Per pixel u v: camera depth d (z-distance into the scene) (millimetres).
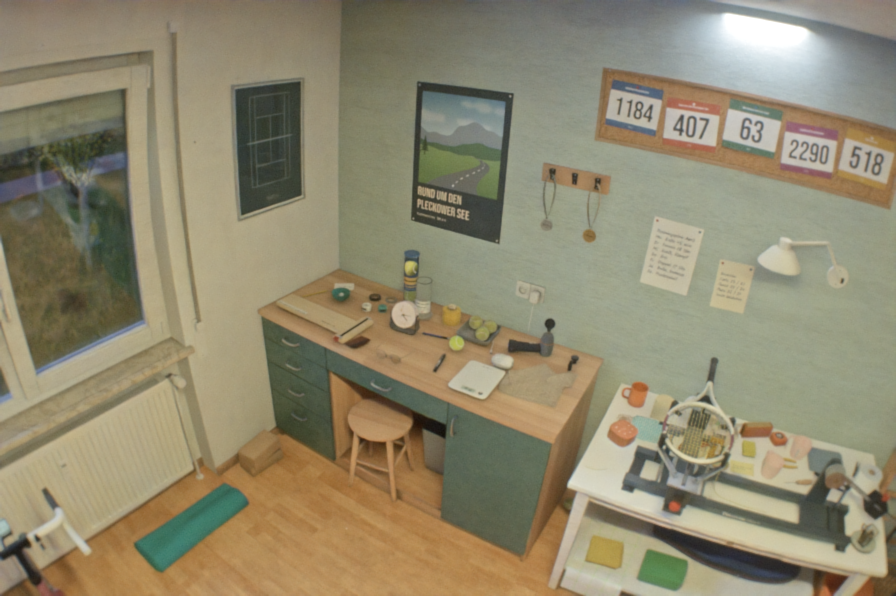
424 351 2370
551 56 2134
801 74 1650
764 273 1924
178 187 2031
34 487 1578
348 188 2904
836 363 1835
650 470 1838
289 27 2331
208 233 2226
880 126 1525
